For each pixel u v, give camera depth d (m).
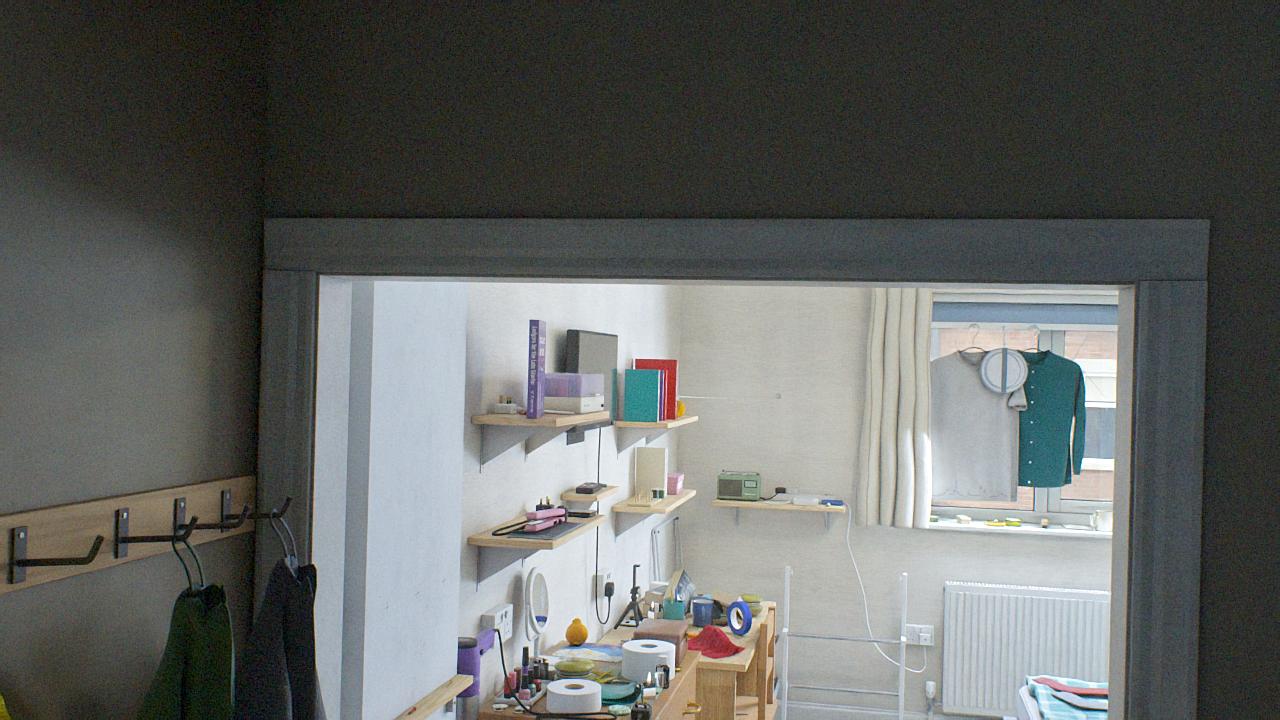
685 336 5.855
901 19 1.719
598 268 1.799
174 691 1.489
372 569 2.233
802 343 5.736
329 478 1.958
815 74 1.744
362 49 1.894
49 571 1.426
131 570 1.610
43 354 1.431
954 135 1.702
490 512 3.080
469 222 1.835
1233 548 1.621
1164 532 1.626
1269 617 1.610
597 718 2.896
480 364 2.974
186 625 1.503
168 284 1.676
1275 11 1.616
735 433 5.799
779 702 5.734
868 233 1.712
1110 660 1.752
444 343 2.566
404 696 2.399
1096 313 5.557
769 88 1.758
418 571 2.455
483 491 3.022
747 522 5.783
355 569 2.211
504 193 1.842
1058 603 5.410
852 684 5.671
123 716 1.602
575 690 2.964
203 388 1.769
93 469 1.528
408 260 1.864
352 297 2.217
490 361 3.049
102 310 1.537
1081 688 4.351
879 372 5.513
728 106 1.771
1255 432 1.616
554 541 2.884
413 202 1.873
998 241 1.674
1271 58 1.616
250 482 1.874
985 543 5.551
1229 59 1.627
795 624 5.730
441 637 2.594
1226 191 1.627
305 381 1.898
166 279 1.671
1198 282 1.617
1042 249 1.662
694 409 5.842
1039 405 5.587
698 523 5.833
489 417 2.904
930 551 5.602
